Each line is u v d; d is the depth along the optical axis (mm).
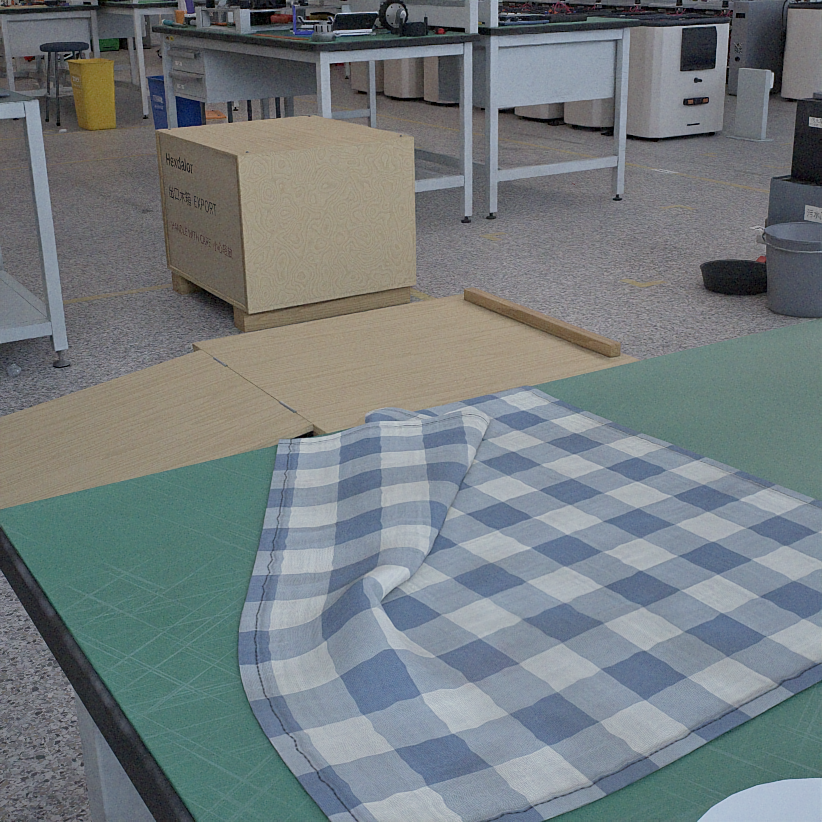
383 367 3083
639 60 7171
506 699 509
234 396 2930
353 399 2867
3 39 8728
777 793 298
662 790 454
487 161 5199
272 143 3750
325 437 786
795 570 607
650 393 859
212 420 2820
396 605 583
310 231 3736
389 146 3791
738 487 702
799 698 508
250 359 3166
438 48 4899
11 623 2145
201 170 3832
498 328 3381
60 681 1969
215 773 469
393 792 454
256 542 653
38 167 3286
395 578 579
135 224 5332
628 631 556
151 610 587
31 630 2121
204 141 3823
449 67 5396
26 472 2708
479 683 520
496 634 557
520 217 5305
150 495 713
